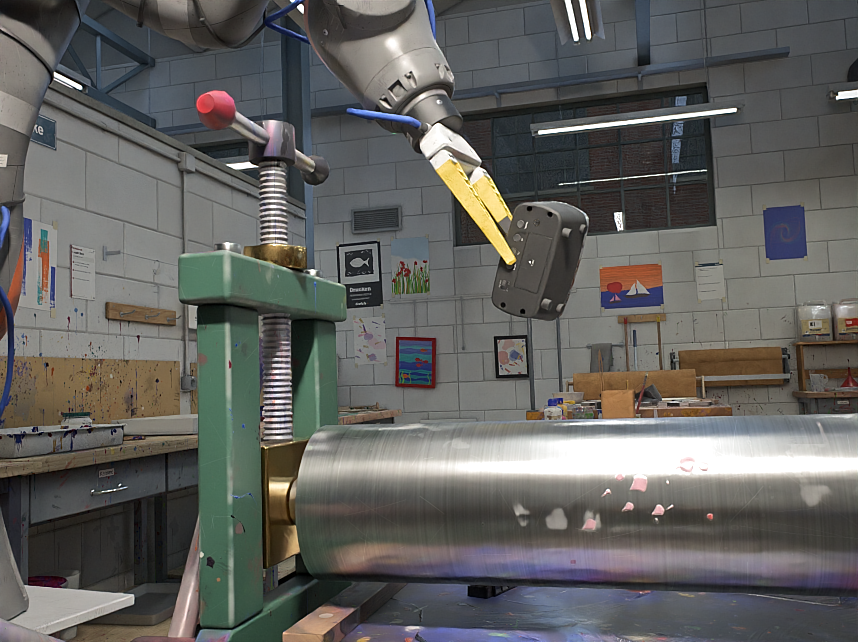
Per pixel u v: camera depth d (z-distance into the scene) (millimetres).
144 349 3696
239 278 479
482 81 7255
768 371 6311
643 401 4097
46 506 2212
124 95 8201
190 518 3983
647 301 6761
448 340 7175
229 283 469
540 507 458
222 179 4420
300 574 595
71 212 3278
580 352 6875
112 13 8307
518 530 461
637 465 453
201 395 478
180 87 8043
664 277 6742
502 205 894
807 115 6545
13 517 1951
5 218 913
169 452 2780
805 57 6579
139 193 3726
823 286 6429
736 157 6661
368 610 532
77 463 2276
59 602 952
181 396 3964
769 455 439
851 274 6384
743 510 431
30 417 2997
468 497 469
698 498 438
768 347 6364
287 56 5720
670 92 6943
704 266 6665
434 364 7143
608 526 448
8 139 904
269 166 561
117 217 3561
